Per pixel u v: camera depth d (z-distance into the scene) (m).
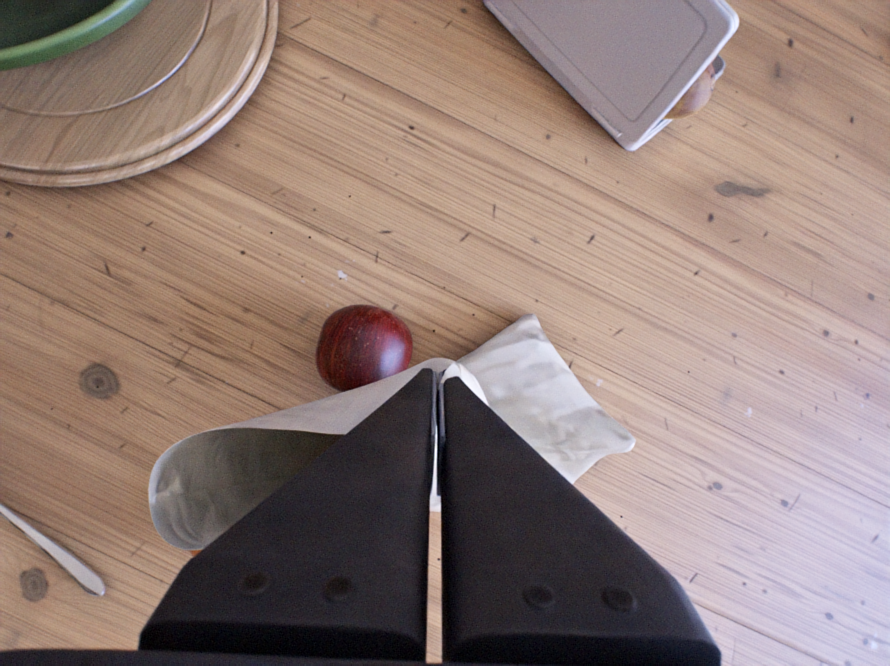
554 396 0.351
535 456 0.113
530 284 0.417
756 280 0.445
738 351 0.430
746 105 0.479
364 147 0.420
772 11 0.506
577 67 0.413
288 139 0.413
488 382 0.359
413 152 0.425
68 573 0.331
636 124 0.407
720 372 0.424
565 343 0.411
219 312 0.381
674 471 0.403
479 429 0.124
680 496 0.400
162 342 0.371
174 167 0.397
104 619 0.334
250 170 0.404
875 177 0.484
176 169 0.397
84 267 0.374
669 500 0.399
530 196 0.431
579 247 0.429
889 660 0.398
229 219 0.395
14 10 0.351
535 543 0.082
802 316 0.445
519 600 0.070
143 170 0.376
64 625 0.330
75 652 0.054
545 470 0.107
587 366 0.410
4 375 0.353
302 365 0.381
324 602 0.067
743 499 0.407
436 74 0.442
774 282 0.447
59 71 0.372
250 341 0.380
